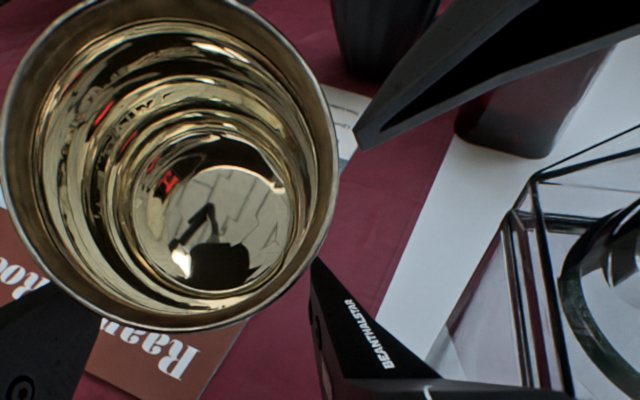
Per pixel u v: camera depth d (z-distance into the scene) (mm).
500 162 311
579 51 107
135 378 227
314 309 105
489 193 297
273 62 88
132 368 230
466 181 302
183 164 148
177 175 149
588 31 105
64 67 86
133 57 98
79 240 111
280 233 153
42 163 92
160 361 232
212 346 236
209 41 93
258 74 101
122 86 111
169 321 91
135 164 144
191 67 113
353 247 273
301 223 145
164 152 147
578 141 322
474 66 105
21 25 406
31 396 100
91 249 118
